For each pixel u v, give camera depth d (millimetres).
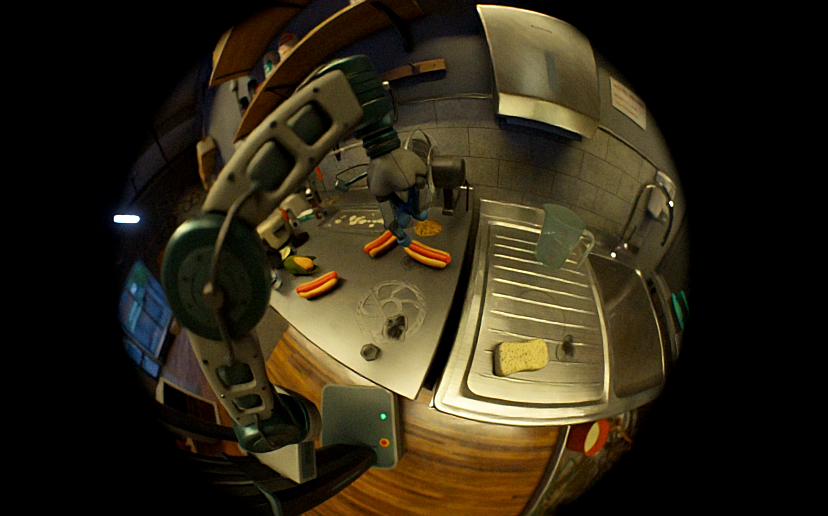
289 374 1007
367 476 431
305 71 273
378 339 293
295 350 1176
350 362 268
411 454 554
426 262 386
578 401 110
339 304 370
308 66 247
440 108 348
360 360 269
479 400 191
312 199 677
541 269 343
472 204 540
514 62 104
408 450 578
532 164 346
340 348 291
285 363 1082
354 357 275
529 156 334
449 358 255
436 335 282
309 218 801
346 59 61
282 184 92
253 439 65
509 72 131
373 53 231
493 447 474
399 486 369
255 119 439
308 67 254
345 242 553
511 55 92
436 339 277
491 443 500
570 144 223
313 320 347
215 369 57
